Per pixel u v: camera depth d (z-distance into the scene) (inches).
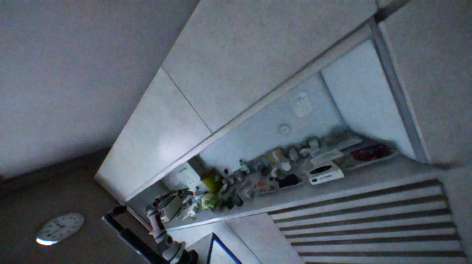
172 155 35.99
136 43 30.67
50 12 18.94
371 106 23.40
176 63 23.95
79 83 30.59
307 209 29.39
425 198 20.64
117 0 22.22
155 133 34.20
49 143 41.37
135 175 47.73
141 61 35.88
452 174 18.61
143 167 43.53
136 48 31.74
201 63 22.53
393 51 15.27
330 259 34.38
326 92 36.84
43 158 45.85
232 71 21.52
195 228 51.39
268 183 40.45
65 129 40.39
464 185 18.74
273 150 50.12
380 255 27.86
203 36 20.59
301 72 19.59
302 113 41.14
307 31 16.60
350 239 29.40
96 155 66.21
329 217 28.44
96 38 25.04
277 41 17.98
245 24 18.27
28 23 18.58
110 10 22.78
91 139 54.01
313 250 34.93
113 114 48.58
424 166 19.28
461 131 16.42
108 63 30.70
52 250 45.47
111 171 52.58
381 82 18.56
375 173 22.82
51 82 26.83
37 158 43.97
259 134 49.02
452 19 13.12
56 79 26.92
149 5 25.68
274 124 45.55
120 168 49.00
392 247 26.76
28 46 20.51
